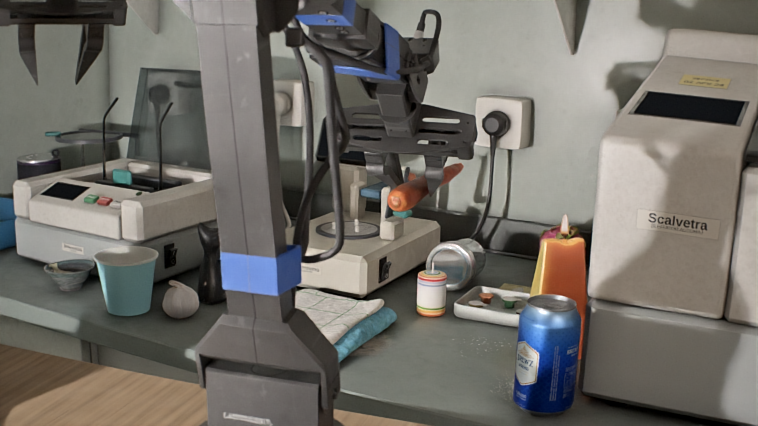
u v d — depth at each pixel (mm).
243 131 569
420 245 1456
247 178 583
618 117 966
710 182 877
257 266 610
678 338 926
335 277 1317
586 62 1479
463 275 1368
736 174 865
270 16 544
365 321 1176
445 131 970
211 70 556
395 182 1029
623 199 923
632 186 915
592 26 1460
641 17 1420
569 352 947
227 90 559
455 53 1582
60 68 1831
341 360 1098
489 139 1538
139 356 1165
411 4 1599
